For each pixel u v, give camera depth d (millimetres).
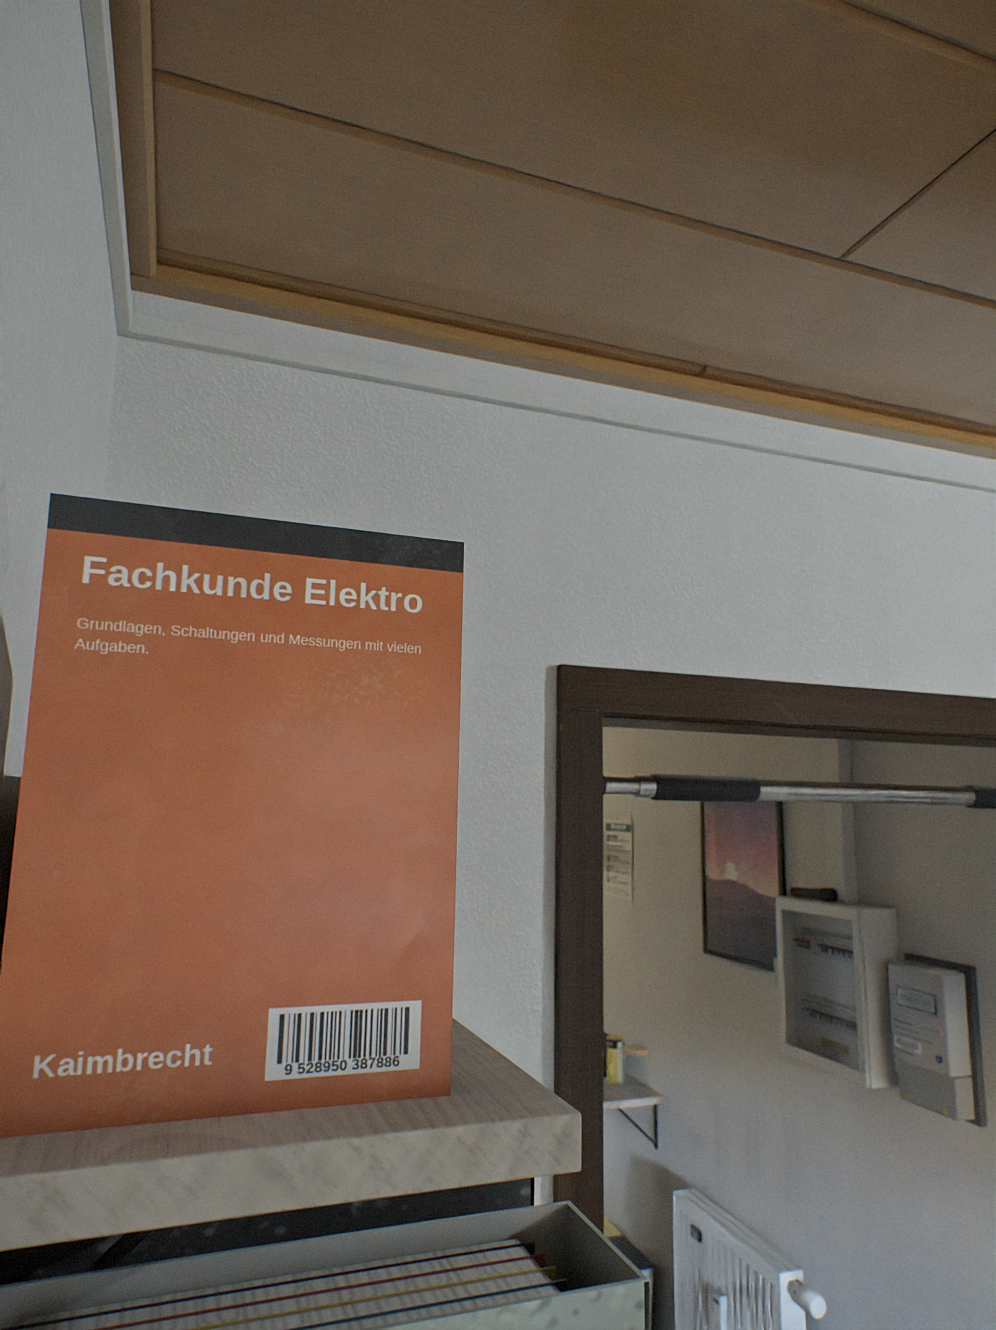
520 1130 350
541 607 1238
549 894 1182
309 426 1160
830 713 1363
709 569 1343
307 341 1176
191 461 1102
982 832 1891
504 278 1107
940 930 1975
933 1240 1941
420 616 404
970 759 1932
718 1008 2724
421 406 1219
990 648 1515
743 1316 2362
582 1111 1140
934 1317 1927
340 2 736
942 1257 1917
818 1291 2252
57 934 339
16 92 463
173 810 358
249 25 759
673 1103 2920
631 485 1317
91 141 751
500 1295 381
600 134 871
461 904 1139
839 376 1339
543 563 1249
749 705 1315
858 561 1444
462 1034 481
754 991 2567
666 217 994
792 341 1243
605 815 3513
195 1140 324
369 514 1171
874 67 791
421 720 397
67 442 732
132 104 817
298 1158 321
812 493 1431
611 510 1299
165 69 806
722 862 2741
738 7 735
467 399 1244
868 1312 2097
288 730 377
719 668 1324
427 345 1223
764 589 1372
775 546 1391
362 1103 366
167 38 774
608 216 990
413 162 913
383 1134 333
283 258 1075
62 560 358
